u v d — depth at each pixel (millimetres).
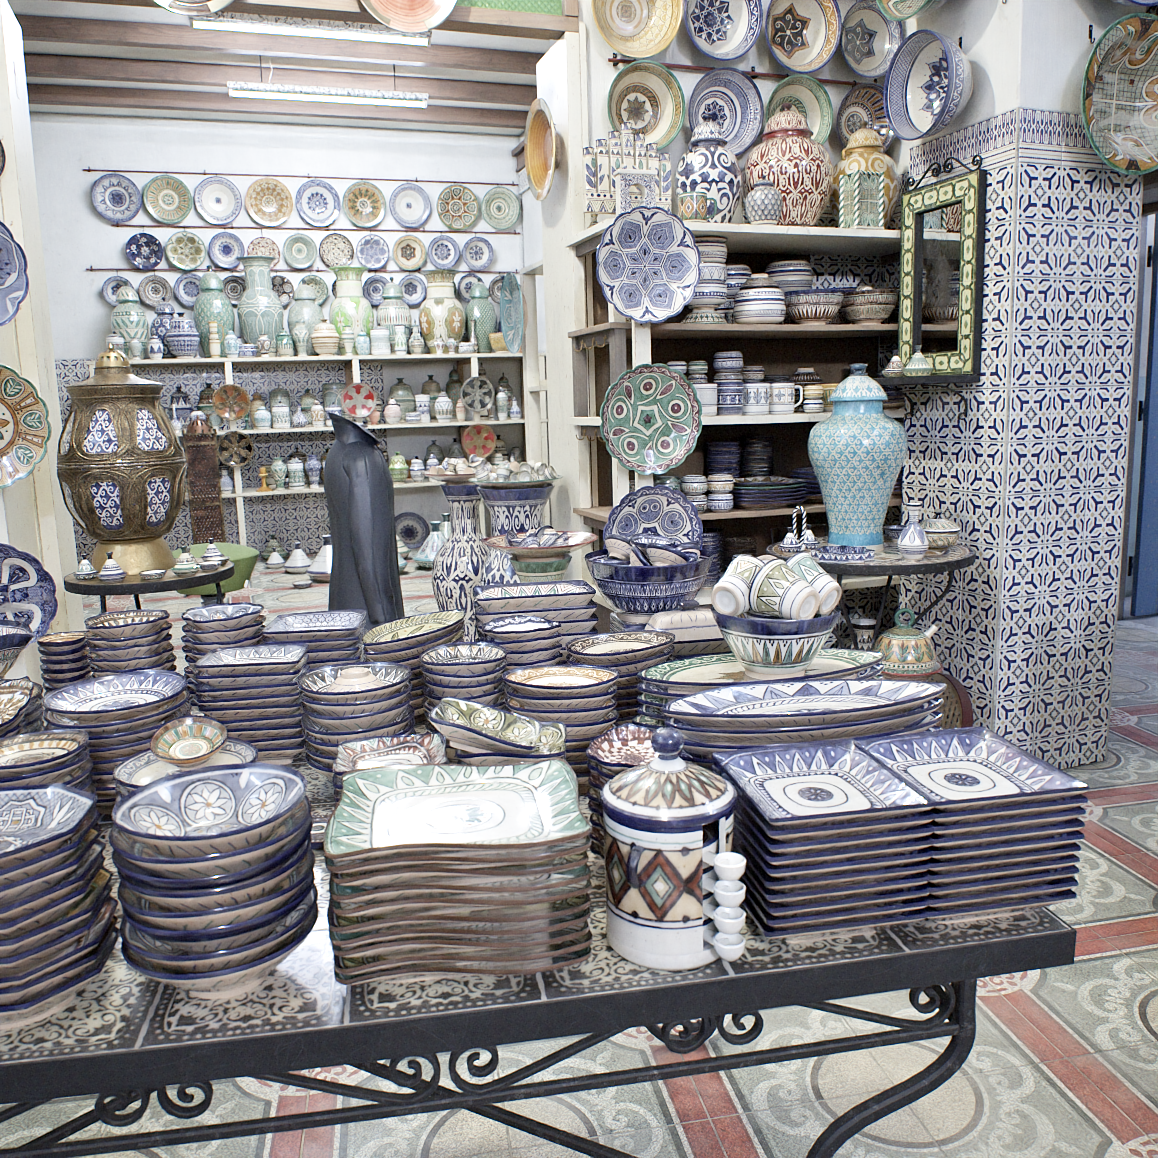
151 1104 1663
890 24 3283
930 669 2610
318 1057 739
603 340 2926
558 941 764
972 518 2911
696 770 821
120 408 2396
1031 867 829
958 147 2822
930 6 2678
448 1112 1631
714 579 3126
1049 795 817
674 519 2912
